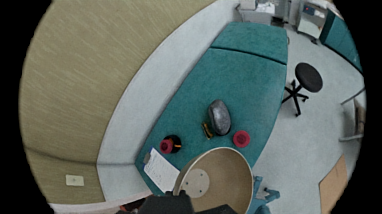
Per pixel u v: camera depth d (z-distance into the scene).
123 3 0.197
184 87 0.662
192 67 0.753
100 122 0.364
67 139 0.198
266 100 0.386
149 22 0.348
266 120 0.357
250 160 0.326
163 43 0.467
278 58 0.417
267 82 0.412
